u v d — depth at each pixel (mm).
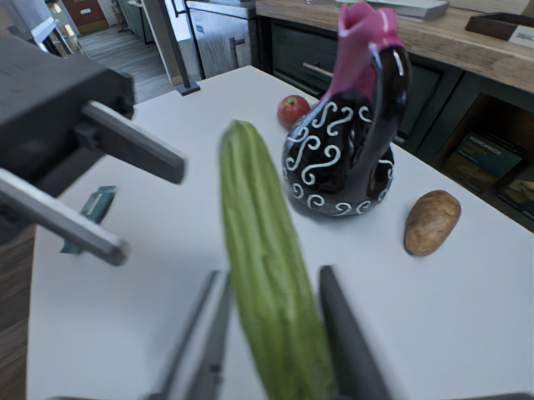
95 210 321
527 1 336
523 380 170
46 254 296
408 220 269
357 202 241
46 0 3805
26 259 1079
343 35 174
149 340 220
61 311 242
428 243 232
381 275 248
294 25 582
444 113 377
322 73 526
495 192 563
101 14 5992
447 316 212
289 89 560
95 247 73
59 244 306
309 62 586
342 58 188
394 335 207
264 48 736
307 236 289
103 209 330
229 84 608
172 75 2279
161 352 212
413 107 409
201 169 386
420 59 367
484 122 692
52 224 70
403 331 208
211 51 992
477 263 244
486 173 525
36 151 90
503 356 183
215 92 581
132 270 274
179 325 229
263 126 456
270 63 792
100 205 328
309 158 248
